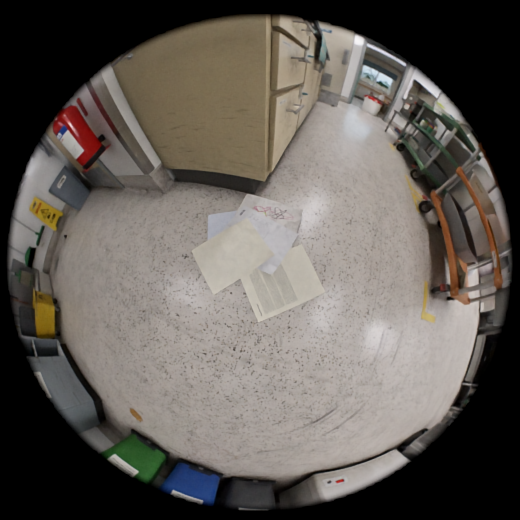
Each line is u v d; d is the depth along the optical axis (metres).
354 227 0.608
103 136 0.227
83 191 0.716
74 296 0.507
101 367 0.390
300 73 0.221
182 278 0.551
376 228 0.609
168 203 0.660
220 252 0.577
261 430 0.358
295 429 0.354
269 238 0.591
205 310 0.518
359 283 0.536
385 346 0.449
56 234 0.629
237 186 0.631
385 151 0.883
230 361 0.464
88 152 0.197
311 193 0.659
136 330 0.484
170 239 0.600
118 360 0.427
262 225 0.607
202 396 0.413
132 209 0.668
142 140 0.374
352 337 0.476
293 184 0.675
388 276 0.540
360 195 0.667
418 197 0.712
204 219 0.623
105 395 0.317
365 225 0.612
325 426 0.346
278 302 0.523
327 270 0.554
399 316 0.483
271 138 0.366
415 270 0.543
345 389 0.408
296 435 0.339
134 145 0.352
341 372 0.435
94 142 0.195
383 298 0.513
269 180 0.683
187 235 0.603
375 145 0.897
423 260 0.558
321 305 0.518
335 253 0.573
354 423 0.327
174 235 0.605
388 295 0.516
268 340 0.487
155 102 0.209
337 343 0.474
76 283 0.536
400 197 0.688
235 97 0.221
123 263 0.573
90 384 0.311
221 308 0.520
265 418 0.382
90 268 0.567
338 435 0.309
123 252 0.590
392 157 0.861
